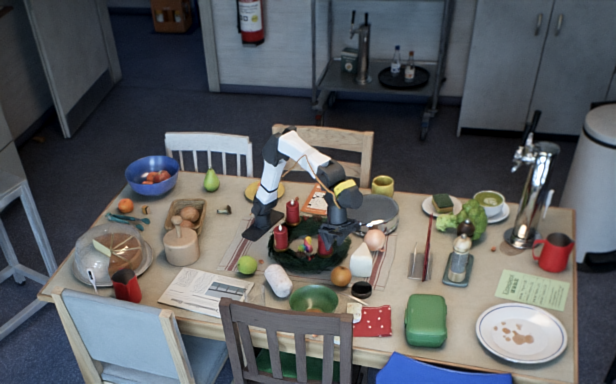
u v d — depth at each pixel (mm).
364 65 4250
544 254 2209
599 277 3265
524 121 4096
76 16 4697
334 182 2079
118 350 2265
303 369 2150
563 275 2213
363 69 4269
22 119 4797
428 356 2018
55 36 4471
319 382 2204
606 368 2863
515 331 2049
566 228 2385
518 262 2281
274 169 2273
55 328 3386
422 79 4276
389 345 2066
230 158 4407
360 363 2170
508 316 2093
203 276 2379
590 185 3060
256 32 4551
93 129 4888
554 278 2207
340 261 2352
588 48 3705
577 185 3122
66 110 4718
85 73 4912
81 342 2305
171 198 2773
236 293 2296
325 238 2208
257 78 4961
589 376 2841
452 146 4246
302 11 4516
